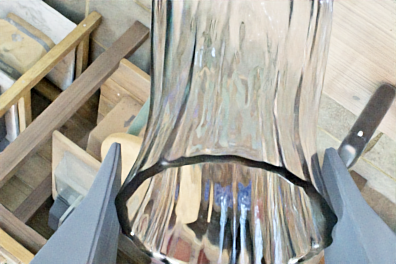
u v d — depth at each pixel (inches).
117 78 85.85
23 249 67.24
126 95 87.17
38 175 96.55
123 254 93.26
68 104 77.81
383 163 77.01
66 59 95.74
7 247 67.02
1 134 93.59
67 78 99.85
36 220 93.21
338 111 75.27
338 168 8.03
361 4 21.08
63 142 76.56
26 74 83.20
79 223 7.08
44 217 93.65
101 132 83.80
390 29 21.10
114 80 86.70
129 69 82.47
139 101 86.69
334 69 23.90
